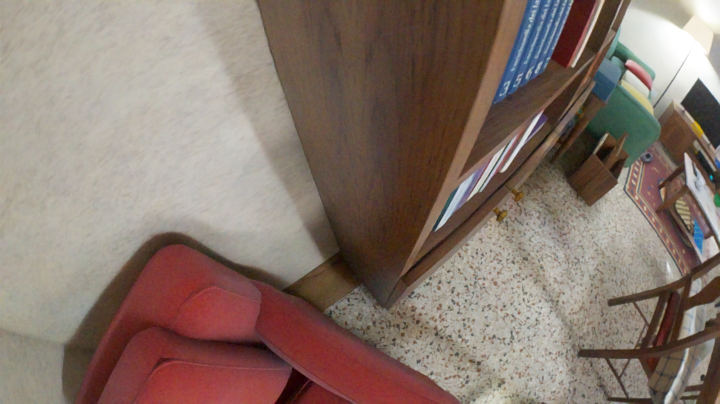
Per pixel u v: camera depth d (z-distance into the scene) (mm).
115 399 164
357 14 130
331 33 166
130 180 286
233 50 275
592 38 349
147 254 398
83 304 317
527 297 1001
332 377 429
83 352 360
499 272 1078
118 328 253
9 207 117
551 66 306
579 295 959
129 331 253
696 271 357
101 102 189
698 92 768
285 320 493
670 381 237
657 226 1056
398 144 187
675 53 903
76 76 143
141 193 315
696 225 835
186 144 325
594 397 653
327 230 865
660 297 535
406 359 923
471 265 1108
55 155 166
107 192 264
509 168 532
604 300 914
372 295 1071
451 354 916
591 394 669
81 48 129
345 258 1068
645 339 470
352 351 481
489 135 228
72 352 316
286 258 820
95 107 185
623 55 1496
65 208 212
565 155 1408
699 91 750
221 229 511
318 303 1062
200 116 311
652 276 899
